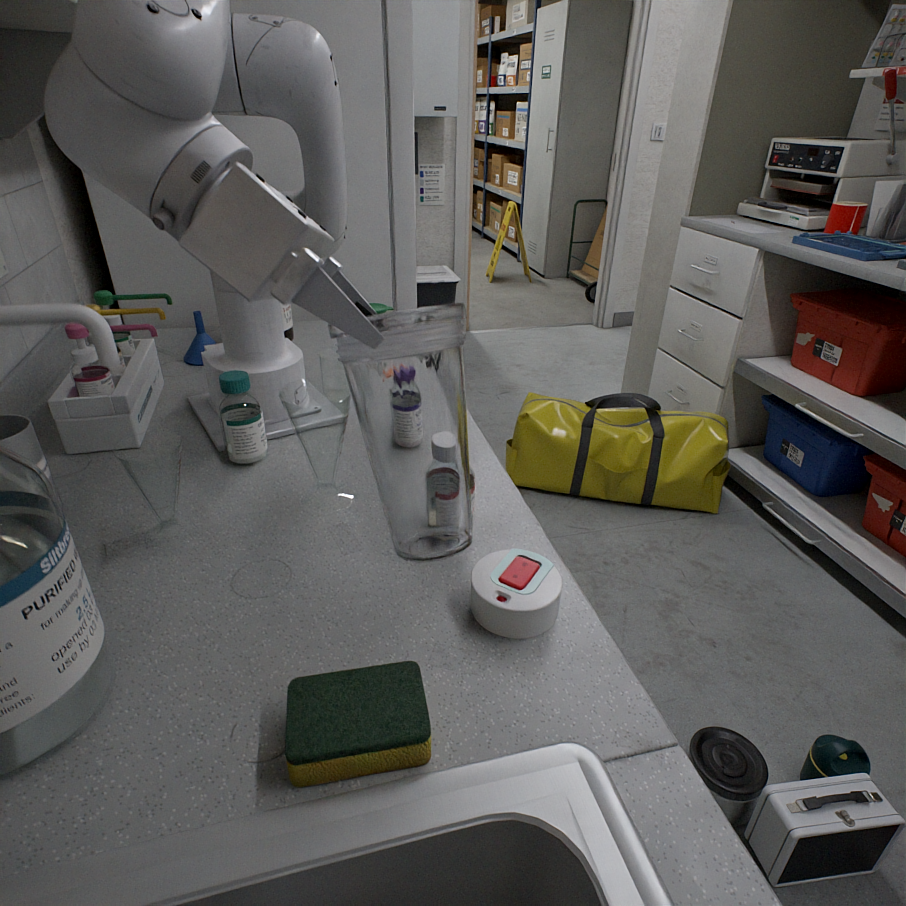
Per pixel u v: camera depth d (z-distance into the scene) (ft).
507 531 2.133
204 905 1.169
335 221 2.387
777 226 7.513
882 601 6.229
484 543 2.073
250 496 2.301
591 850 1.226
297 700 1.400
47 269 3.338
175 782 1.344
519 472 7.779
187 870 1.188
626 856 1.216
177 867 1.192
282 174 3.909
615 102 15.669
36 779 1.351
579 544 6.937
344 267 4.276
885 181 6.682
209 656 1.641
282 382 2.692
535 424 7.400
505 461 8.524
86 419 2.490
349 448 2.628
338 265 1.569
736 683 5.313
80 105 1.177
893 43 6.796
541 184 16.852
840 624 5.942
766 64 7.482
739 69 7.431
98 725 1.463
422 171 11.207
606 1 14.554
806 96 7.792
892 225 6.527
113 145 1.212
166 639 1.691
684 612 6.036
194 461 2.517
